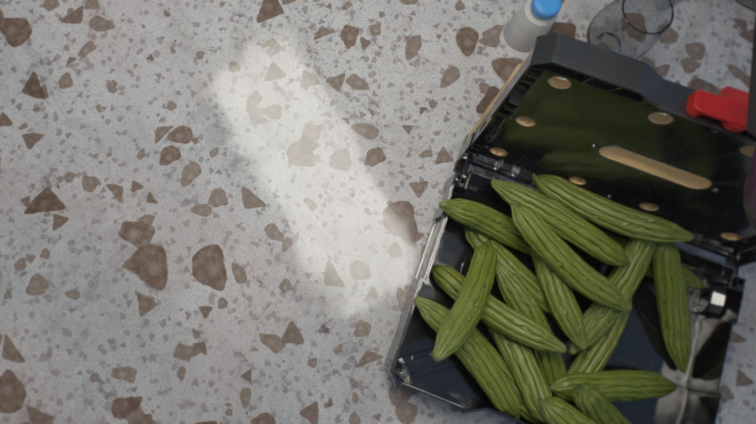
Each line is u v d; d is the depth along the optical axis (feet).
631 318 2.839
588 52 2.010
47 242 2.953
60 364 2.829
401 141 3.058
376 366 2.823
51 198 3.000
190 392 2.801
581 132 2.377
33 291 2.902
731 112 1.959
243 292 2.898
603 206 2.607
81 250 2.944
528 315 2.665
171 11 3.216
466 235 2.853
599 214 2.605
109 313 2.879
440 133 3.066
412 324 2.839
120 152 3.050
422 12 3.211
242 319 2.871
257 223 2.970
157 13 3.214
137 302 2.889
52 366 2.827
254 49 3.168
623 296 2.584
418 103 3.101
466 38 3.178
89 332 2.860
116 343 2.849
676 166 2.347
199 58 3.158
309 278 2.912
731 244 2.715
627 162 2.463
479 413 2.777
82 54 3.165
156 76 3.137
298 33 3.187
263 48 3.169
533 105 2.336
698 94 1.976
